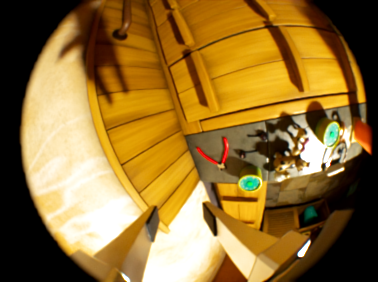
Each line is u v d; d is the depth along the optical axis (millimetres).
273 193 871
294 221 532
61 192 63
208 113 361
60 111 89
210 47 269
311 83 162
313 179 585
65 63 69
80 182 117
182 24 236
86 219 91
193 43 275
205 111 363
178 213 350
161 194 297
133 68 265
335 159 158
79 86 128
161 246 228
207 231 498
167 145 363
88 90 138
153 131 320
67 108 106
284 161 245
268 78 233
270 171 336
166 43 321
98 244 75
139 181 245
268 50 196
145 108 302
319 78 136
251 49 220
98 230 102
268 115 283
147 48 314
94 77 147
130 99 257
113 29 163
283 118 261
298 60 143
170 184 340
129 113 252
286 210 727
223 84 302
